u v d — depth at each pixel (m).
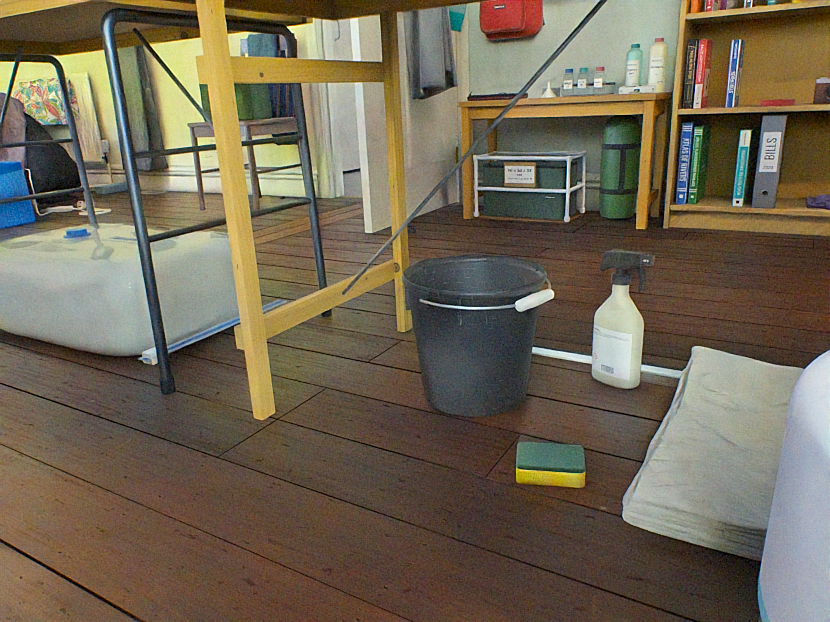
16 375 1.367
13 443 1.083
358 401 1.174
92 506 0.899
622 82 2.678
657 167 2.626
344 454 1.001
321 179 3.624
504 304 1.010
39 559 0.796
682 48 2.262
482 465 0.953
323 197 3.656
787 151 2.419
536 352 1.340
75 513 0.885
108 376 1.338
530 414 1.096
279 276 2.052
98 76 4.378
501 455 0.977
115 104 1.090
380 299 1.765
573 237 2.393
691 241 2.247
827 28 2.250
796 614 0.322
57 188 3.886
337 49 4.500
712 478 0.831
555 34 2.759
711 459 0.878
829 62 2.275
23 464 1.016
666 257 2.054
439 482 0.917
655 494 0.800
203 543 0.811
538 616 0.673
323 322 1.604
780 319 1.474
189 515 0.868
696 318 1.507
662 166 2.616
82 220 3.313
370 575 0.743
